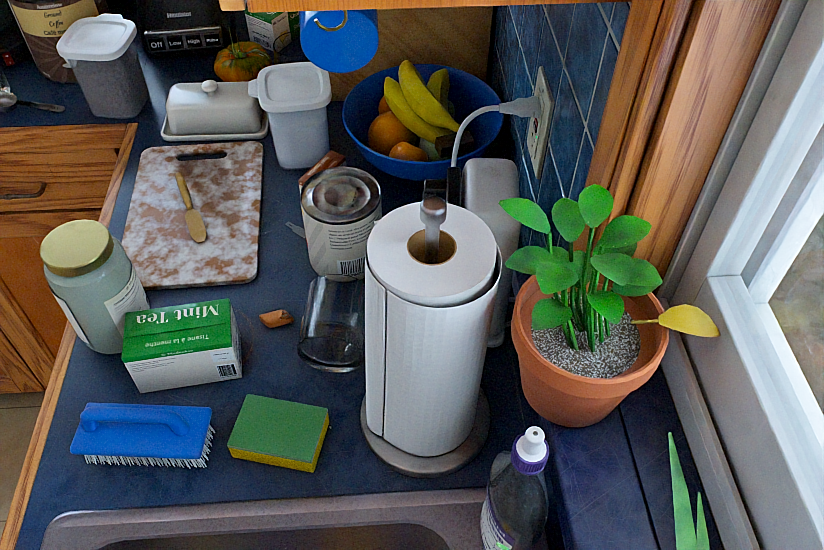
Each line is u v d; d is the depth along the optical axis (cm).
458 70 112.4
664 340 56.2
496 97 107.9
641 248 62.2
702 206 57.8
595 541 56.6
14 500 76.5
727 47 47.2
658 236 61.1
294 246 100.5
